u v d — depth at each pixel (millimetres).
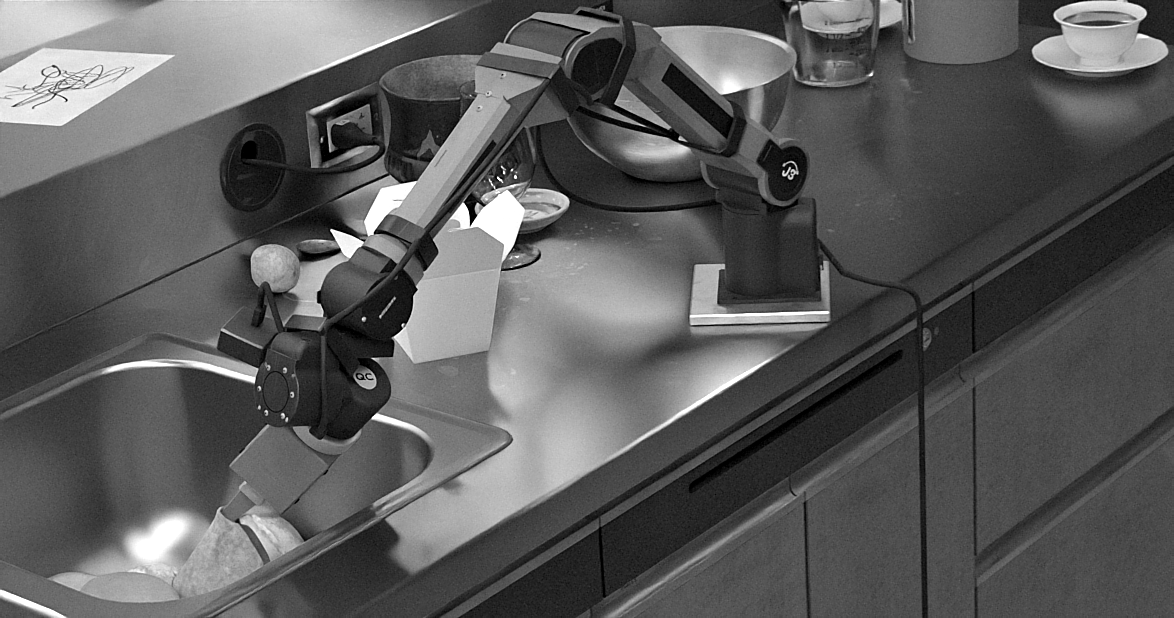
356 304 2194
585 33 2294
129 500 2583
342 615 2063
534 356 2485
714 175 2522
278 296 2678
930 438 2716
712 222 2759
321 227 2848
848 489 2616
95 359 2563
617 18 2327
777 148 2468
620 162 2856
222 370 2519
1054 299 2858
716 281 2584
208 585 2382
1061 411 2916
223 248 2810
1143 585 3151
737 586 2501
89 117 2786
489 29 3064
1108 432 3009
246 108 2799
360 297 2210
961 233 2671
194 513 2586
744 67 2975
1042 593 2963
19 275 2612
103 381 2543
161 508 2591
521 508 2203
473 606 2210
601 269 2668
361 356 2235
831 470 2609
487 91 2291
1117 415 3018
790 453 2526
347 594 2093
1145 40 3128
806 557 2585
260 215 2844
